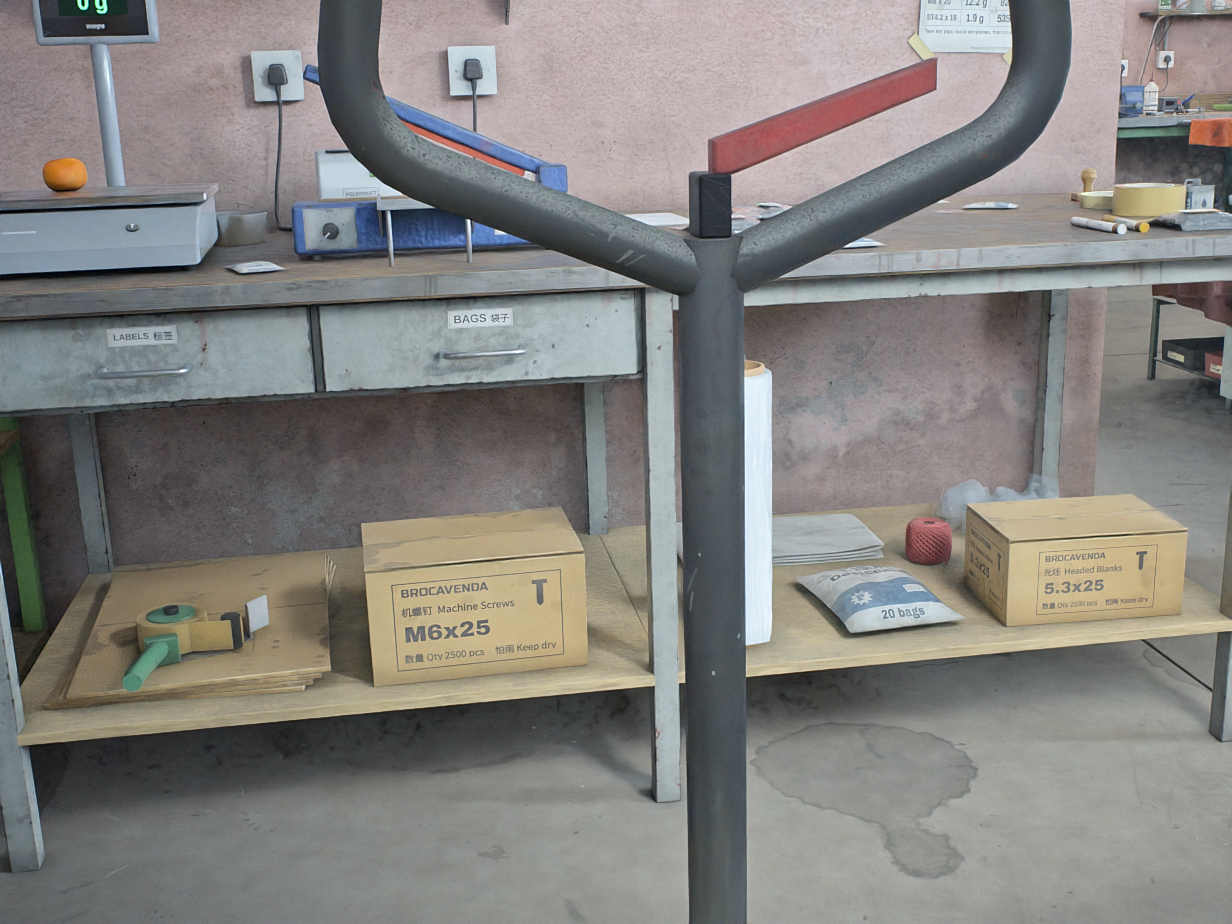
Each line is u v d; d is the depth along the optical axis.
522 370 1.975
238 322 1.893
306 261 2.053
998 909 1.885
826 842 2.061
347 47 0.607
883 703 2.511
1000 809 2.140
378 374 1.942
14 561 2.651
